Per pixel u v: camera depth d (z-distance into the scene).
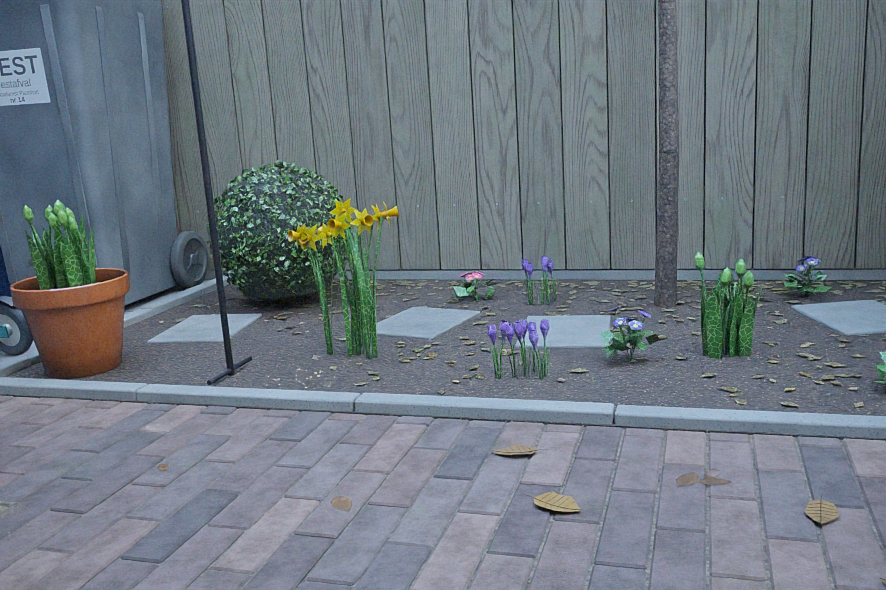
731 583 1.005
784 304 2.250
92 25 2.429
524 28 2.562
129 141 2.618
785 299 2.301
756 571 1.026
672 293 2.288
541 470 1.338
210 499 1.309
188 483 1.374
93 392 1.824
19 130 2.473
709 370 1.762
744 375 1.719
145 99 2.688
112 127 2.528
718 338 1.805
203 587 1.066
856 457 1.315
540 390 1.705
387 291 2.709
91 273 1.979
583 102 2.563
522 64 2.588
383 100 2.741
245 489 1.345
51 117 2.435
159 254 2.800
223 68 2.877
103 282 1.943
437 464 1.389
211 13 2.842
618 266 2.649
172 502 1.309
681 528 1.138
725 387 1.646
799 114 2.401
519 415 1.553
